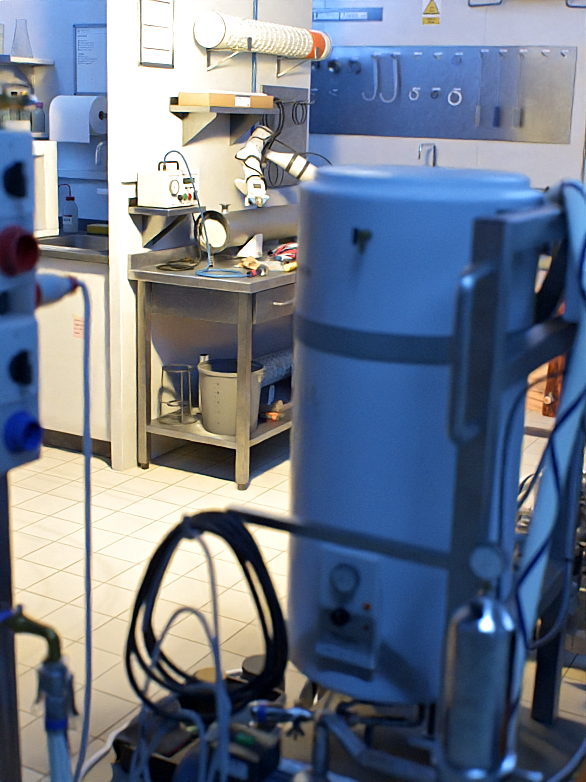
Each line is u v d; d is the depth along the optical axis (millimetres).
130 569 3569
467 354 1519
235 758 1838
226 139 4870
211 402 4381
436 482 1901
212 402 4377
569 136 6613
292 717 2138
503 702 1596
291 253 4798
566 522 2242
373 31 7095
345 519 1954
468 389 1623
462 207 1786
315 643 2056
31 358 1740
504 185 1842
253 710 2167
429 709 2277
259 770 1830
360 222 1822
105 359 4509
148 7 4221
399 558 1753
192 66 4556
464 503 1663
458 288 1500
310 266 1929
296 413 2038
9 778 1990
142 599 1836
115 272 4339
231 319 4251
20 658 2965
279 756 1893
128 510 4097
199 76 4612
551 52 6561
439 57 6902
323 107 7359
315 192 1887
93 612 3253
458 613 1603
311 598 2047
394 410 1872
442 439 1882
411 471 1894
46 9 5101
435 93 6938
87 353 2088
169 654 3015
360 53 7153
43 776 2439
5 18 5229
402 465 1893
